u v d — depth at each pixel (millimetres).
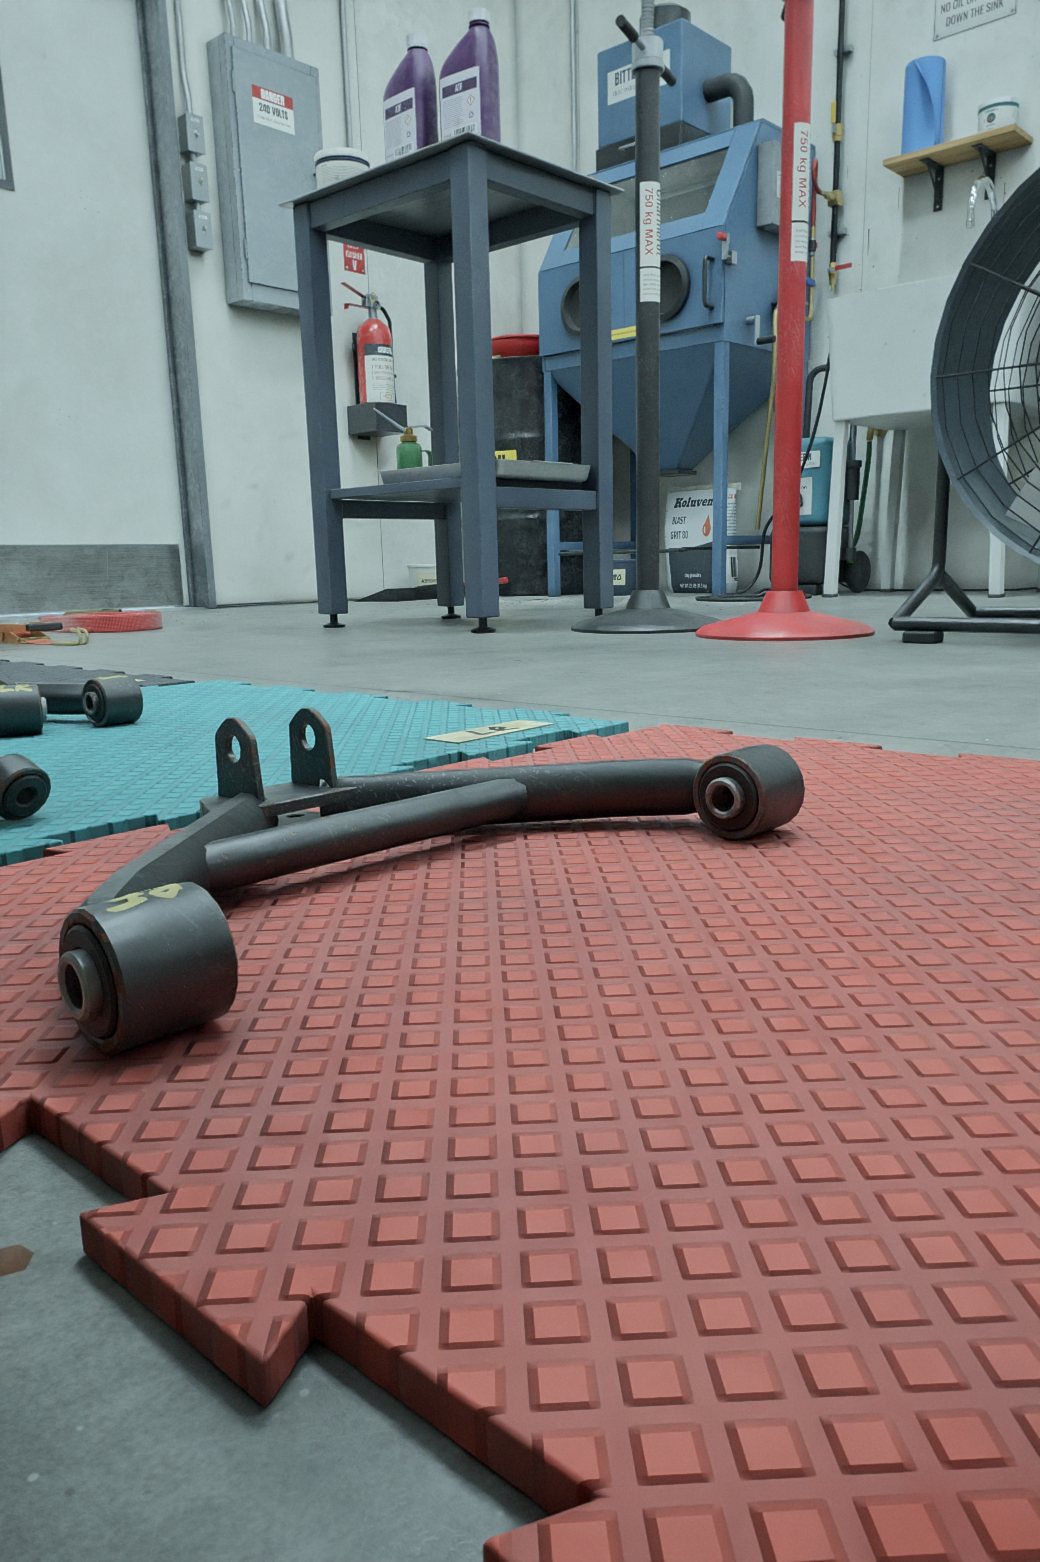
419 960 365
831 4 3654
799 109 1729
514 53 4522
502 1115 262
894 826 527
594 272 2267
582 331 2311
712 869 462
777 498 1857
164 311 3610
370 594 4285
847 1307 193
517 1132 254
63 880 471
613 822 549
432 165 2036
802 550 3575
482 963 361
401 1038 306
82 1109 271
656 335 2041
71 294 3391
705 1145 247
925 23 3472
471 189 1982
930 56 3358
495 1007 325
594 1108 264
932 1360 180
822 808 567
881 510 3815
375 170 2105
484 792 513
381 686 1269
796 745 754
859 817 546
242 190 3566
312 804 512
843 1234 214
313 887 451
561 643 1843
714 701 1067
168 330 3614
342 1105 269
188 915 303
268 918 413
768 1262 206
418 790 529
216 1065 293
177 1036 311
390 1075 284
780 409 1826
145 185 3525
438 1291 200
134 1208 228
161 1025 296
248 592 3875
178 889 310
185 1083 283
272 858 431
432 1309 195
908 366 3098
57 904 437
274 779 681
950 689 1111
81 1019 294
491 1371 180
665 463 3932
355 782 532
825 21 3676
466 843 515
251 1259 211
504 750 777
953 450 1645
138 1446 180
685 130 3710
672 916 403
